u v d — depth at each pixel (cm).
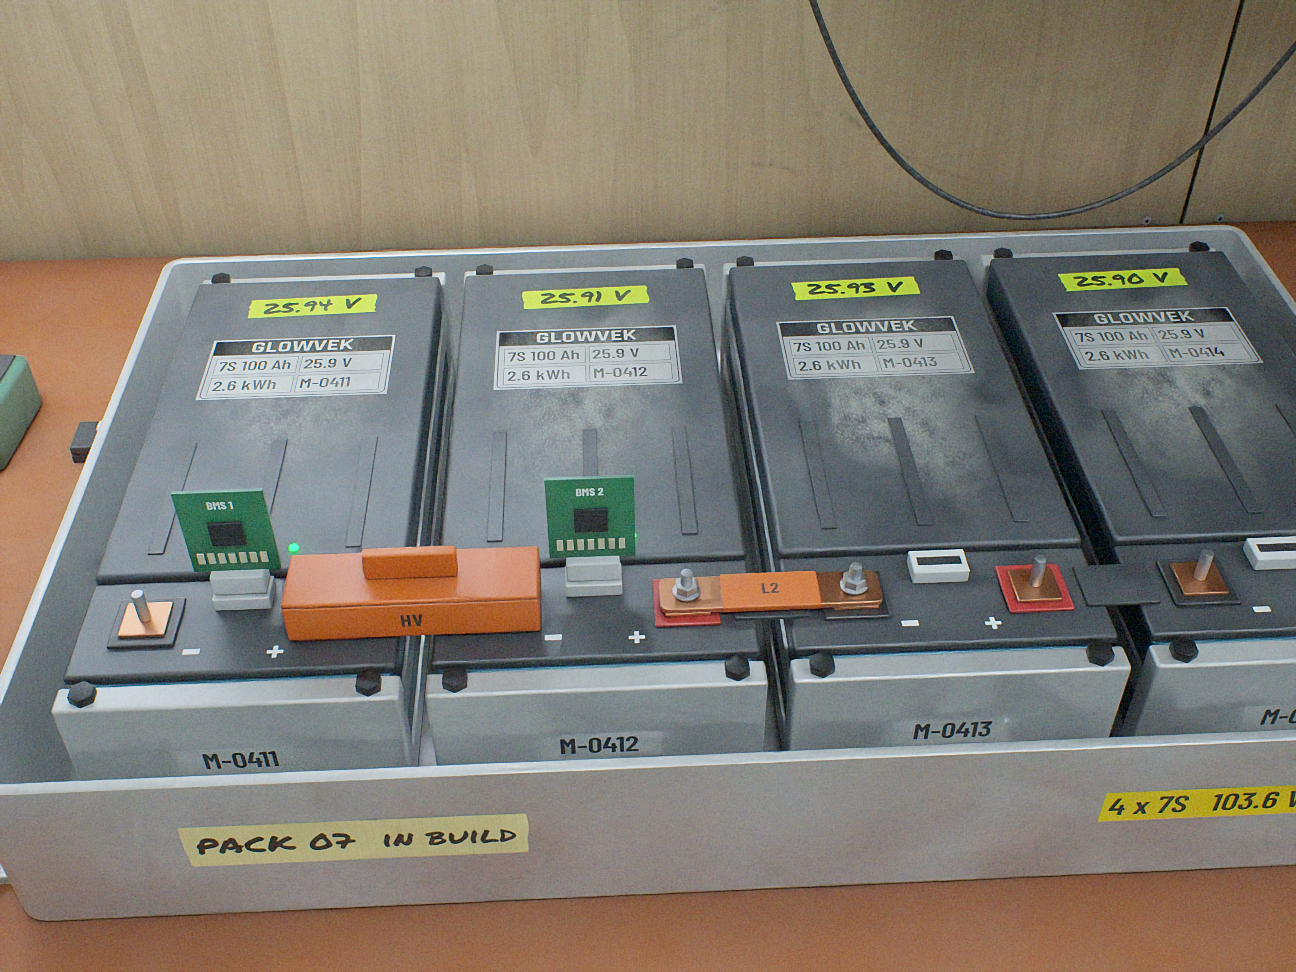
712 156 113.3
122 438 83.9
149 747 66.3
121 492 83.4
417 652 74.9
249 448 77.6
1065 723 68.3
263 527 66.2
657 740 67.7
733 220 117.2
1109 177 116.2
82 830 63.8
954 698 66.7
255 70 106.8
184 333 86.2
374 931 68.3
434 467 85.7
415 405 80.5
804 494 74.2
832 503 73.7
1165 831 67.7
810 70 108.9
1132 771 64.5
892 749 63.2
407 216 115.6
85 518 77.4
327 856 65.9
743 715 66.8
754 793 64.3
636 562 71.0
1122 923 68.2
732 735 67.7
